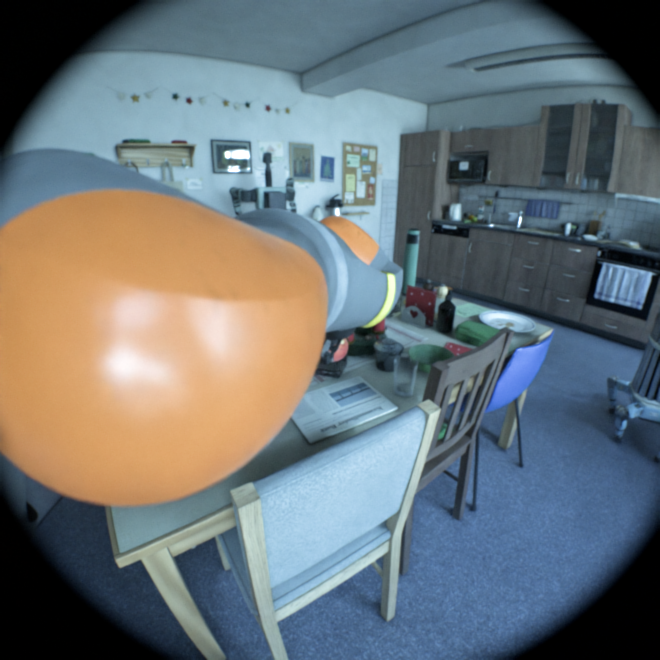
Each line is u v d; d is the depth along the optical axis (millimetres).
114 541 543
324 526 623
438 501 1479
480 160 3970
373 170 4503
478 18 1876
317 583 744
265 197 2866
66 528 1236
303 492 520
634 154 2692
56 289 76
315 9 2081
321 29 2411
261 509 475
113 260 83
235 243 119
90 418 80
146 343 83
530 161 3526
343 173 4222
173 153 2994
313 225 294
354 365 1177
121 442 84
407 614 1026
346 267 325
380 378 1102
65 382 76
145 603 1005
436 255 4606
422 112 4718
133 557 530
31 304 74
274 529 525
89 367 78
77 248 81
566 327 3445
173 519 602
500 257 3870
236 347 98
